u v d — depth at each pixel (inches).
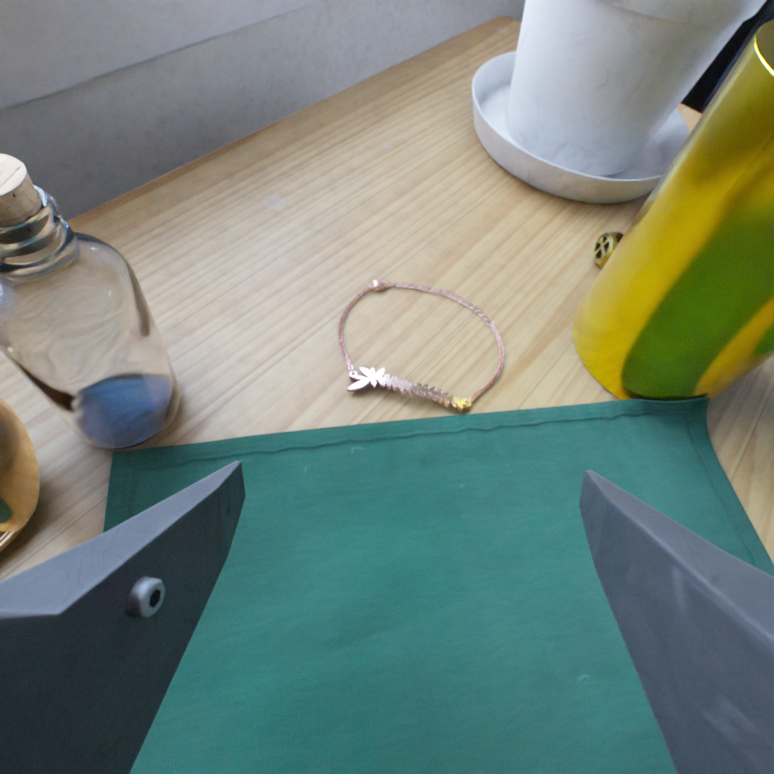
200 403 7.82
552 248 10.83
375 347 8.83
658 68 9.72
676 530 3.69
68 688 2.84
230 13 11.96
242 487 4.93
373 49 17.16
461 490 7.59
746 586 3.05
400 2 16.81
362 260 9.89
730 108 5.87
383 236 10.32
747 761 2.80
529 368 9.04
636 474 8.13
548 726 6.12
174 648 3.84
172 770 5.44
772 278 6.20
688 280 6.87
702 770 3.17
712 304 6.82
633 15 8.99
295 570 6.68
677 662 3.37
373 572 6.80
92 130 11.60
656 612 3.58
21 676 2.53
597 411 8.66
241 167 10.87
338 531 7.03
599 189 11.33
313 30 14.73
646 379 8.30
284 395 8.09
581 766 5.95
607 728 6.19
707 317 6.99
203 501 4.09
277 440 7.61
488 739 5.97
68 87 10.27
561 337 9.53
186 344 8.35
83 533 6.62
